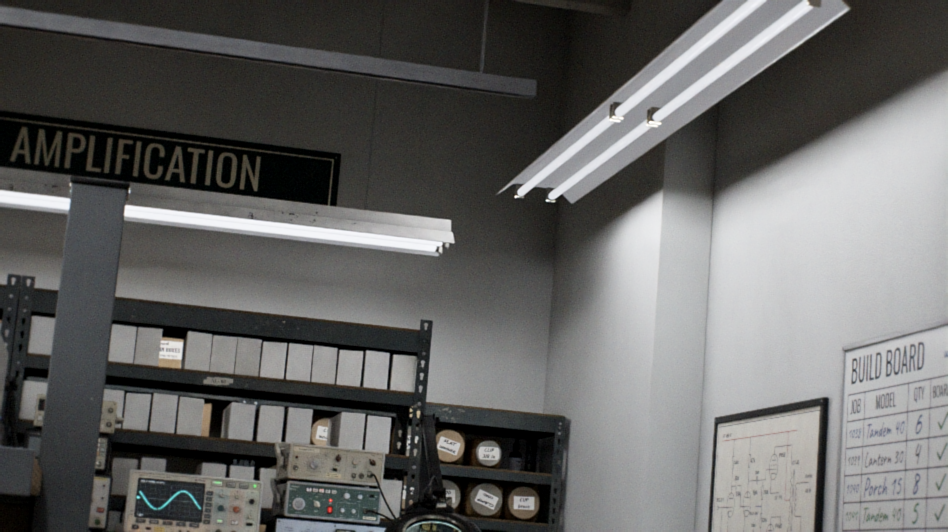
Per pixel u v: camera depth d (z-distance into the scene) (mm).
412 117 7412
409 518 4347
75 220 1597
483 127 7471
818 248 5133
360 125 7359
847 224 4948
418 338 5353
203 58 7262
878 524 4511
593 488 6472
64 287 1586
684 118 5195
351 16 7423
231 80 7273
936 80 4499
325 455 4754
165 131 7178
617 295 6453
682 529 5891
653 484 5893
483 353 7321
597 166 5840
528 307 7392
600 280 6702
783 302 5353
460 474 6748
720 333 5872
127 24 4253
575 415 6831
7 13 4196
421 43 7470
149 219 6217
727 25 4297
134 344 5173
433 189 7383
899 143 4673
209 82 7252
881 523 4495
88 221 1600
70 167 7075
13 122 7054
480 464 6862
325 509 4739
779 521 5154
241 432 5200
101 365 1583
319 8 7399
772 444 5276
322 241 6343
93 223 1600
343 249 7264
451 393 7267
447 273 7341
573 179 6077
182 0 7280
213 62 7268
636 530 5910
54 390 1570
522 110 7519
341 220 6136
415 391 5323
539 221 7460
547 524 6791
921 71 4591
